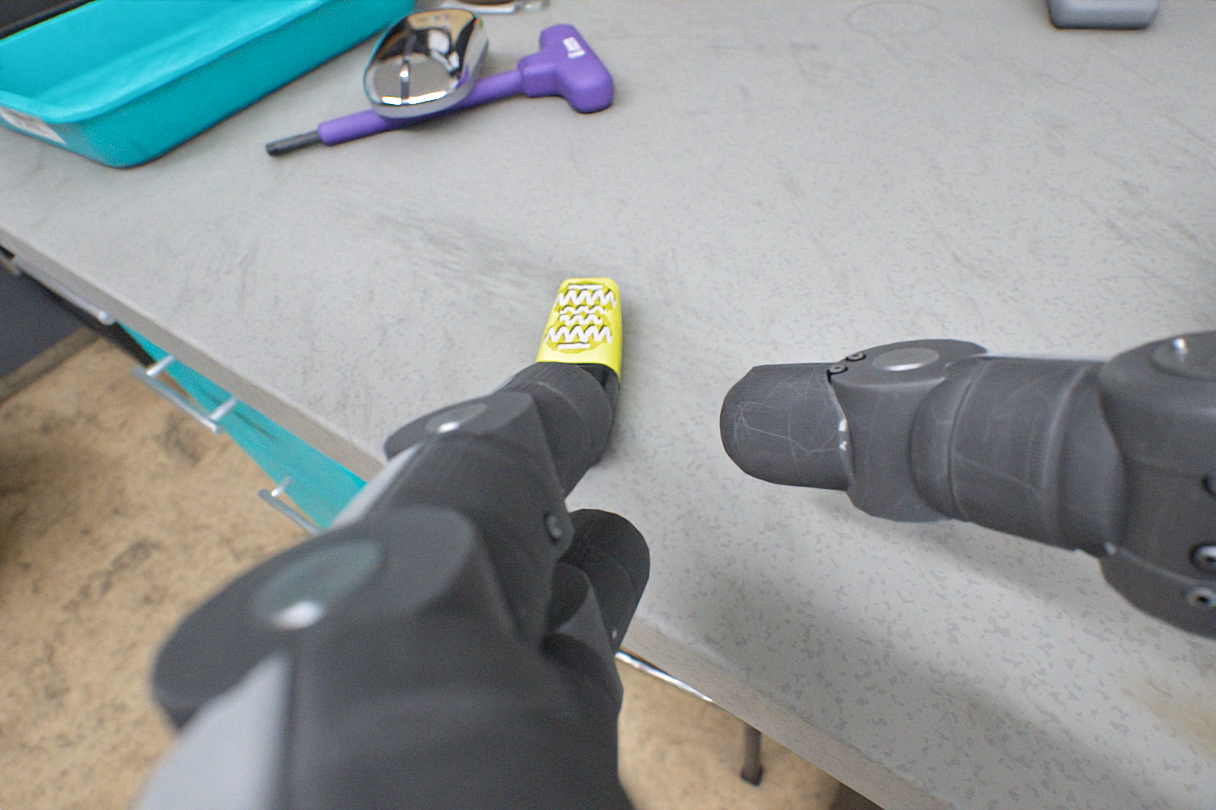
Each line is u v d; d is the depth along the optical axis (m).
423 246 0.274
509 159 0.314
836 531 0.168
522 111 0.346
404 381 0.222
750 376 0.119
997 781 0.128
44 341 1.648
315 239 0.288
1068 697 0.136
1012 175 0.259
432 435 0.079
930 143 0.281
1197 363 0.066
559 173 0.300
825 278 0.231
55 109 0.322
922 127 0.290
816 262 0.238
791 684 0.145
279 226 0.299
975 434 0.083
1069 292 0.213
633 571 0.109
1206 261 0.215
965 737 0.133
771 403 0.111
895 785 0.138
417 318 0.243
